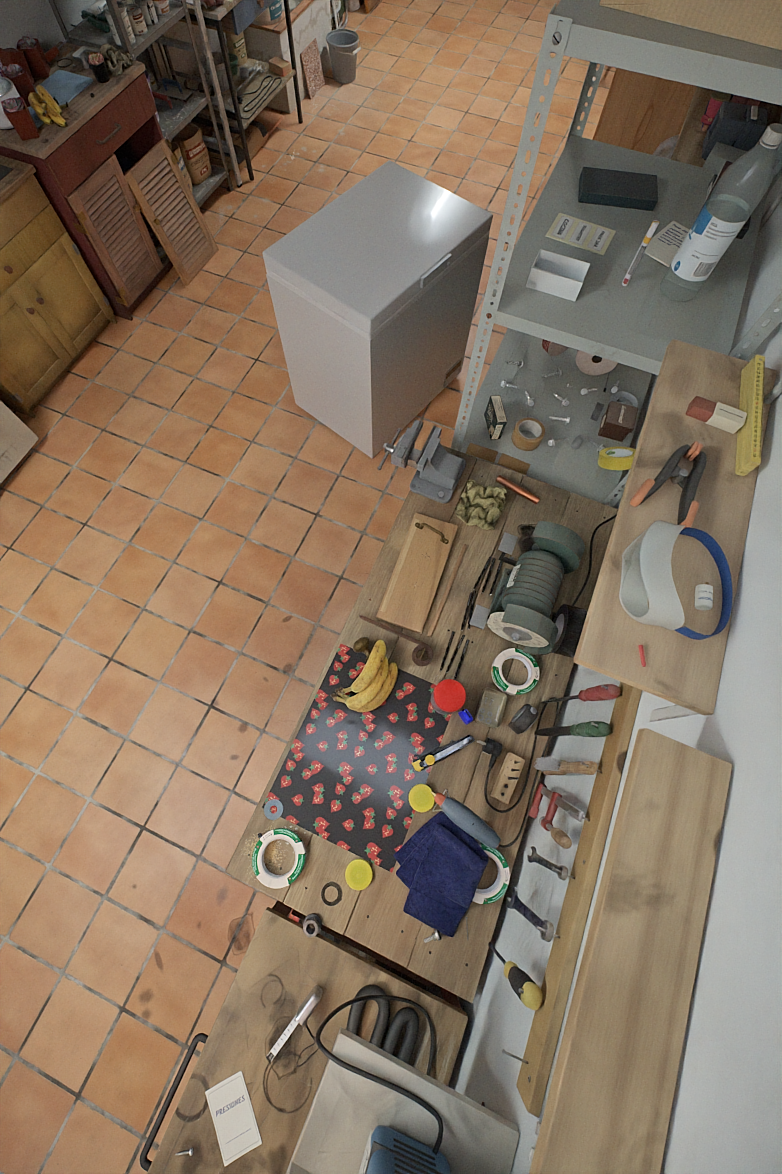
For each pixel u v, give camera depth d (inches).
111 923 70.04
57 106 82.41
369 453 97.26
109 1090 63.38
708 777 21.82
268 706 81.24
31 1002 66.69
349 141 138.45
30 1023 65.86
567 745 43.91
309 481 97.25
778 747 20.17
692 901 20.16
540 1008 28.74
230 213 126.83
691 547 28.58
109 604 87.64
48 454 99.28
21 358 94.64
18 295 89.51
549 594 44.14
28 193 84.61
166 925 70.00
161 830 74.43
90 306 104.04
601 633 26.65
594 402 65.16
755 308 42.14
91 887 71.68
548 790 39.55
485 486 56.64
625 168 50.14
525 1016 31.63
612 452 60.64
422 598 50.81
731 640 26.29
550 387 66.06
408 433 53.30
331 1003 38.99
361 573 90.07
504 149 137.44
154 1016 66.20
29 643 84.95
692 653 26.27
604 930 19.82
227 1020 38.57
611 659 26.13
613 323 42.23
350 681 48.29
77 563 90.52
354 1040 28.30
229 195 129.49
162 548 91.73
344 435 98.76
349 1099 27.32
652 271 44.61
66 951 68.80
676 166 50.31
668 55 25.74
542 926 30.54
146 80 93.44
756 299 42.76
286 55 132.59
